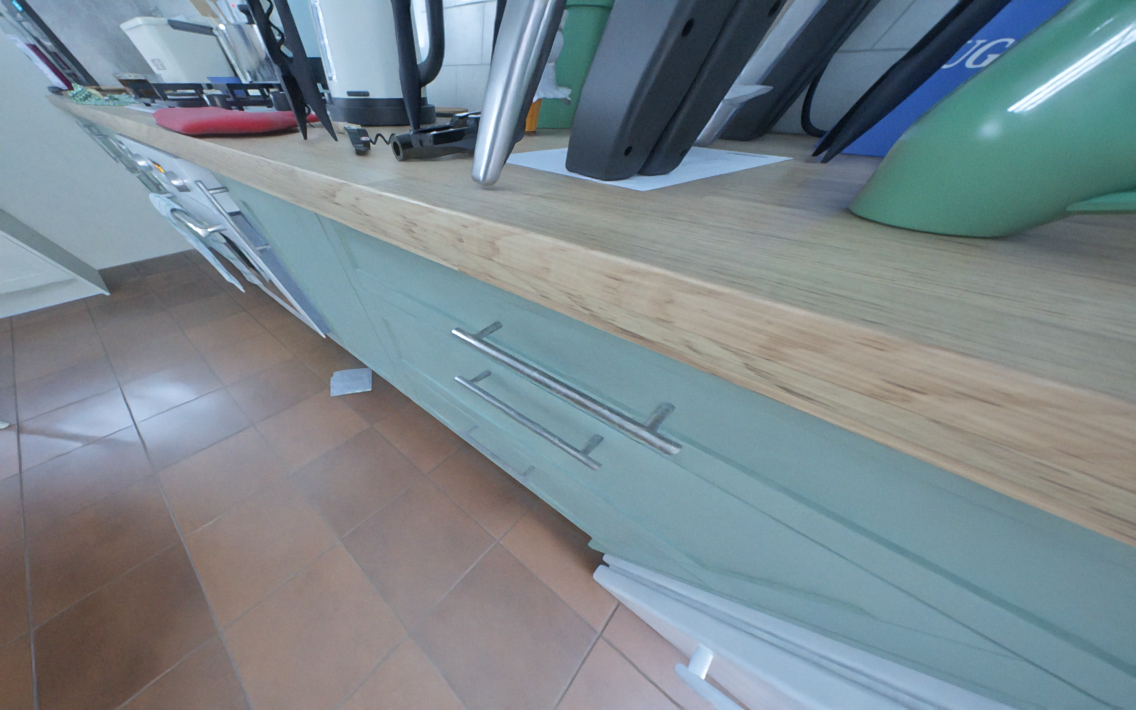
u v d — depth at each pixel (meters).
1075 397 0.057
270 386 1.113
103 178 1.558
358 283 0.401
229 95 0.546
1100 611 0.113
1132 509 0.063
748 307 0.083
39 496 0.815
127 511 0.787
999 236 0.110
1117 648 0.119
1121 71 0.074
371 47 0.334
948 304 0.078
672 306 0.097
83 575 0.684
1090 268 0.093
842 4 0.219
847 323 0.072
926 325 0.071
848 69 0.294
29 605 0.646
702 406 0.169
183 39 0.847
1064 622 0.125
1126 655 0.118
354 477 0.857
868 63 0.285
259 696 0.550
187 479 0.851
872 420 0.083
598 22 0.301
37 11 0.933
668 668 0.578
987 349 0.064
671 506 0.287
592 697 0.551
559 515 0.783
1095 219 0.128
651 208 0.137
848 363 0.077
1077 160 0.084
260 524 0.765
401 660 0.585
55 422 0.992
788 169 0.202
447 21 0.491
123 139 0.641
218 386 1.112
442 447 0.929
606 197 0.150
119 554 0.715
